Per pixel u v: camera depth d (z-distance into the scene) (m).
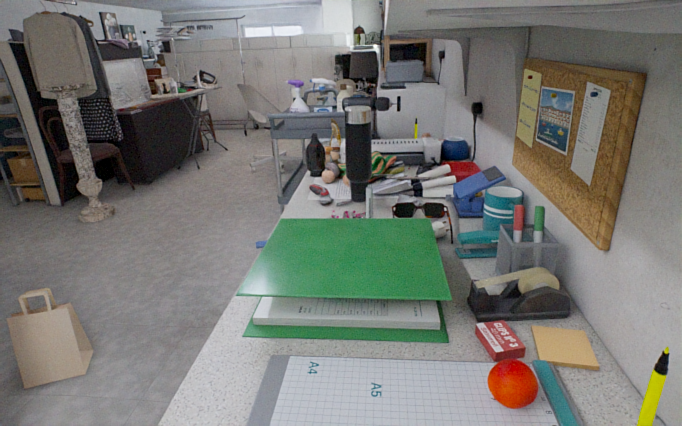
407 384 0.520
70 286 2.405
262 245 0.903
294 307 0.674
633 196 0.523
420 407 0.486
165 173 4.541
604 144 0.562
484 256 0.832
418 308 0.659
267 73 6.456
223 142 5.913
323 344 0.613
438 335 0.618
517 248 0.742
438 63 2.418
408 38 2.736
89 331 2.007
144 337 1.956
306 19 9.077
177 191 3.951
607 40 0.580
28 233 3.150
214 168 4.657
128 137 4.000
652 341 0.483
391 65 2.405
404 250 0.714
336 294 0.597
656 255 0.476
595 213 0.588
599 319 0.607
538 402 0.484
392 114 2.196
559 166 0.712
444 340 0.607
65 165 3.755
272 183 4.075
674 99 0.447
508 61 1.059
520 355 0.569
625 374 0.537
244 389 0.538
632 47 0.521
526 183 0.929
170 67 6.555
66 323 1.676
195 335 1.959
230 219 3.260
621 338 0.547
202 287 2.349
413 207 1.029
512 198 0.879
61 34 3.192
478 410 0.478
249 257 2.659
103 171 4.288
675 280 0.445
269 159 4.567
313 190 1.235
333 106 2.147
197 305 2.187
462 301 0.699
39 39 3.215
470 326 0.638
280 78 6.466
